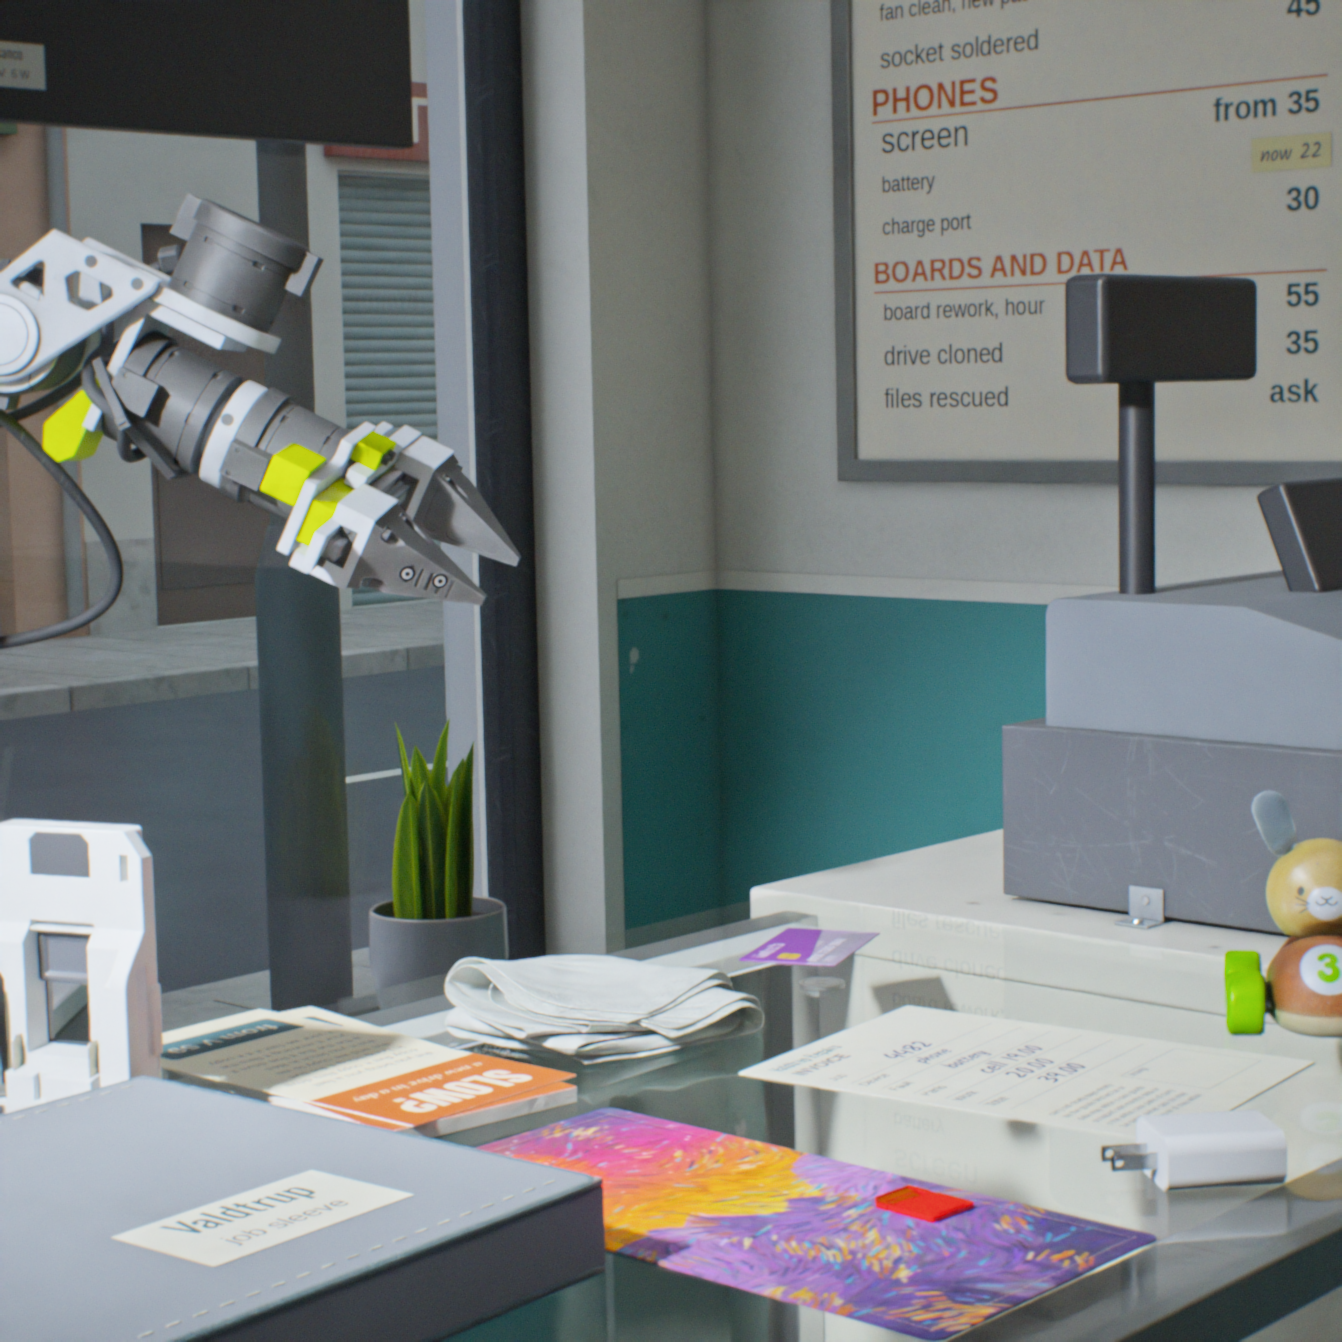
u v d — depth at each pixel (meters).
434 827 2.781
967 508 2.828
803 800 3.021
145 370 1.352
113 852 1.082
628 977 1.277
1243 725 1.443
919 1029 1.246
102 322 1.340
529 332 2.970
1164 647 1.473
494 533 1.410
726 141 3.009
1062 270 2.709
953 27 2.773
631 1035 1.213
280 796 5.216
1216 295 1.558
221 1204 0.889
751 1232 0.953
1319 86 2.496
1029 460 2.753
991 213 2.762
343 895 5.277
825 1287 0.893
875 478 2.891
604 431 2.930
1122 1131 1.070
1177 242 2.615
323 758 5.214
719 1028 1.241
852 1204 0.983
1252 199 2.555
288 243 1.349
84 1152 0.955
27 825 1.100
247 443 1.349
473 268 2.956
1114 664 1.496
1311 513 1.535
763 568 3.031
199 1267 0.826
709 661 3.080
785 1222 0.963
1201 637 1.456
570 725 2.984
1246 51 2.544
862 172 2.872
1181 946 1.420
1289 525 1.525
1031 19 2.707
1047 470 2.738
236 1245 0.846
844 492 2.940
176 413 1.353
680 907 3.067
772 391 2.997
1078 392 2.710
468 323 3.035
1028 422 2.755
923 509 2.868
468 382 3.044
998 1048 1.208
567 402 2.939
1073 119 2.684
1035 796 1.529
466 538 1.415
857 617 2.943
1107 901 1.502
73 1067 1.094
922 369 2.842
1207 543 2.633
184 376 1.357
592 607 2.943
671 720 3.037
